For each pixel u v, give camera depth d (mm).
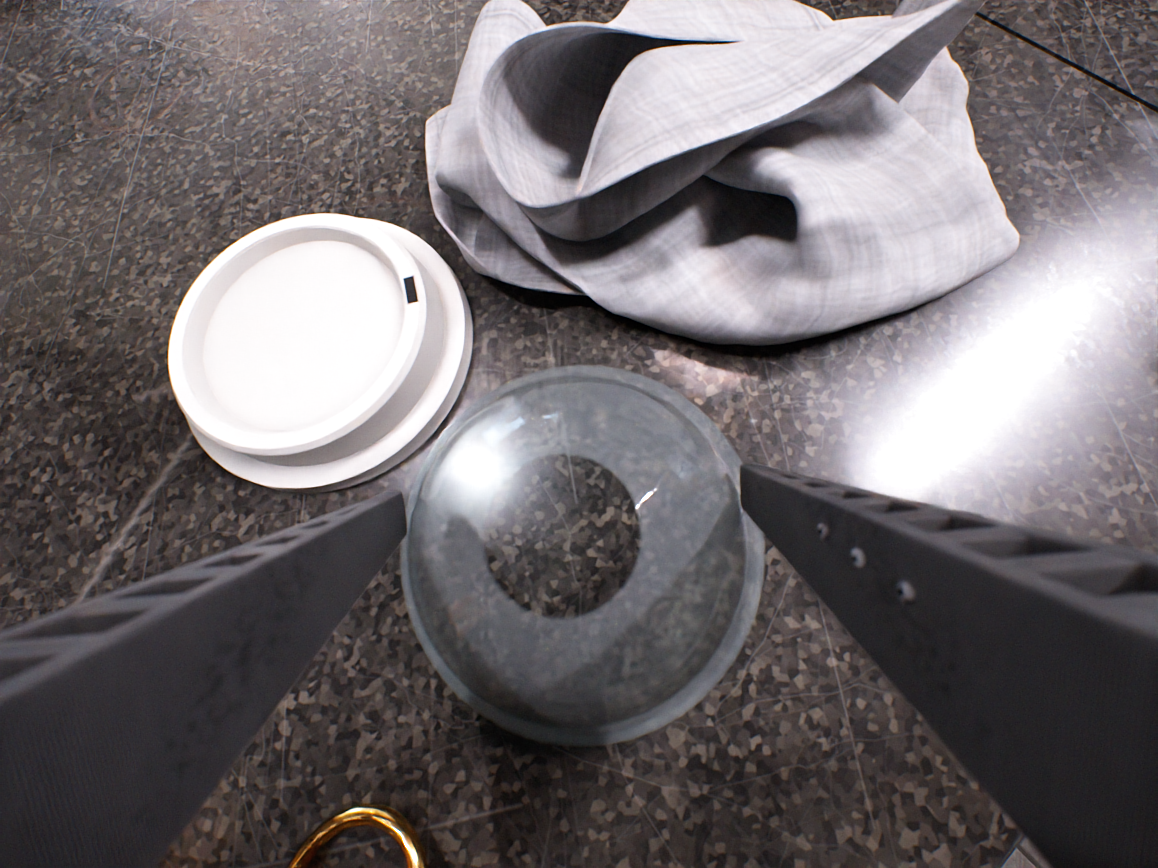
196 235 164
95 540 135
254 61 187
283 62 186
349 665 121
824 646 114
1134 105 152
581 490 129
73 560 134
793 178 112
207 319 136
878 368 133
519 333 144
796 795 106
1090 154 148
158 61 191
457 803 111
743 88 115
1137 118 150
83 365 152
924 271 121
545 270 146
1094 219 141
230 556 67
